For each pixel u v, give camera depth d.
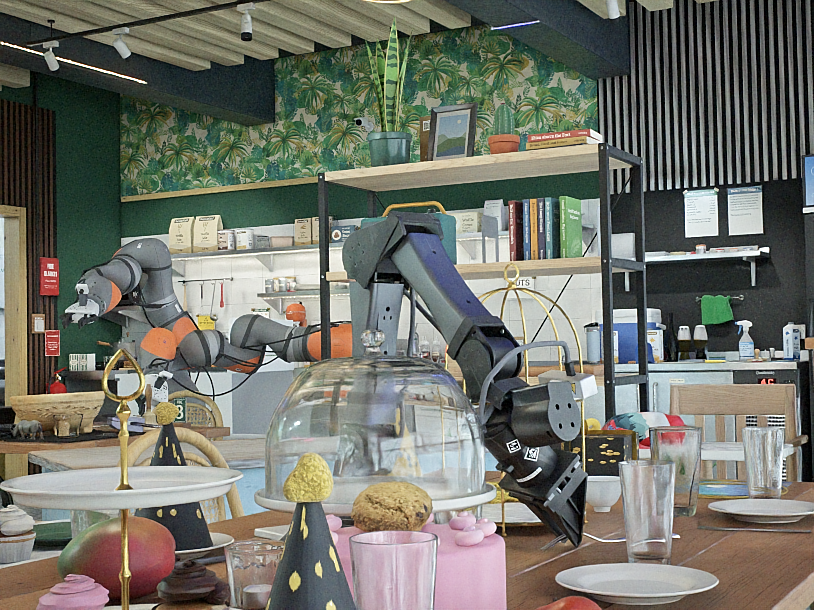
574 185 8.093
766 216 7.470
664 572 1.281
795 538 1.575
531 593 1.254
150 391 4.157
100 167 9.867
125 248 4.786
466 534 1.052
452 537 1.101
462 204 8.501
